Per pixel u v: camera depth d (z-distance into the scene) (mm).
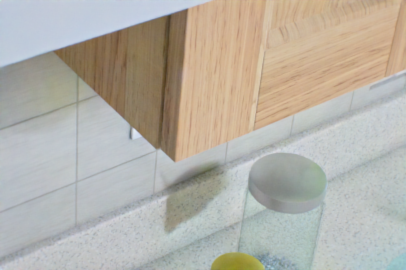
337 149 1394
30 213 1103
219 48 665
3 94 987
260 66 701
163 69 673
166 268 1262
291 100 746
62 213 1135
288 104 746
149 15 411
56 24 383
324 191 1138
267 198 1122
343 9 735
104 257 1204
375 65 790
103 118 1094
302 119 1327
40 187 1091
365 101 1397
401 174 1450
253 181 1138
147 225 1222
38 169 1074
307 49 724
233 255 1090
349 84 782
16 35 374
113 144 1126
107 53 726
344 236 1336
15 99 1001
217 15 646
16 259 1112
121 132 1124
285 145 1315
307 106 762
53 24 382
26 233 1116
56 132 1061
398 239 1340
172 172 1218
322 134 1351
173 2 415
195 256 1283
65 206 1132
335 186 1416
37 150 1058
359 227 1353
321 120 1355
